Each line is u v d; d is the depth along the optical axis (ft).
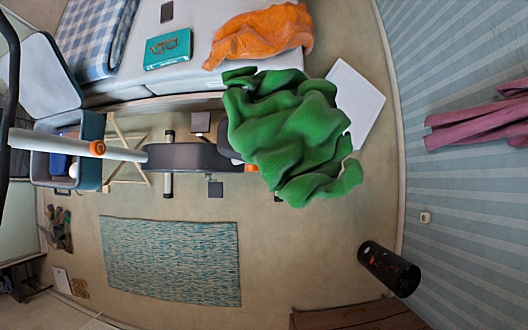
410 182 3.714
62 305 3.549
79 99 1.916
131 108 2.992
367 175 4.117
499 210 1.482
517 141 1.146
